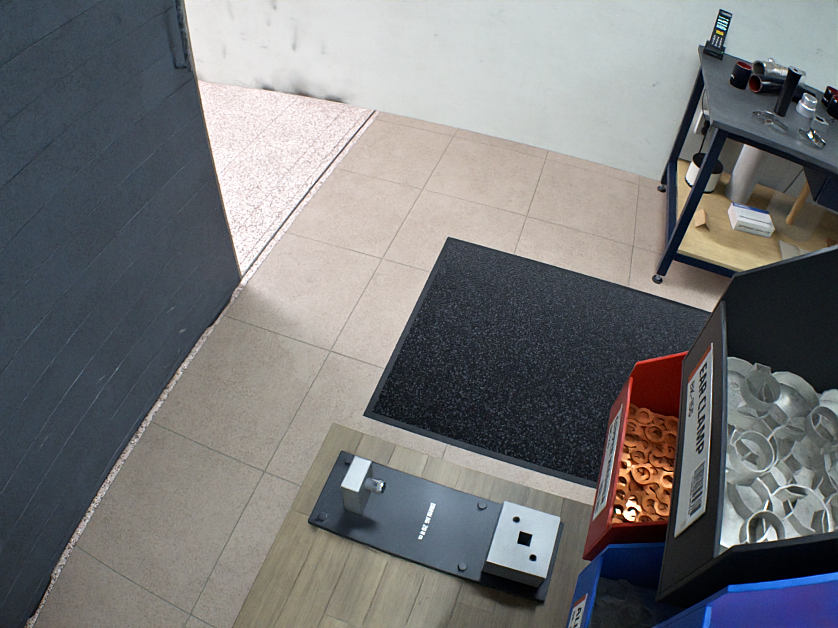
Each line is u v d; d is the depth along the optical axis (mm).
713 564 176
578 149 2824
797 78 1647
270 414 1804
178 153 1554
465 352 2002
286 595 631
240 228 2377
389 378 1914
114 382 1541
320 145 2809
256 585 636
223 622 1359
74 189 1195
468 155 2807
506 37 2518
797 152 1627
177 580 1421
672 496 250
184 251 1733
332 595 636
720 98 1798
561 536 699
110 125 1246
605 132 2701
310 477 738
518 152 2853
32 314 1158
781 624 168
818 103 1934
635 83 2460
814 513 226
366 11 2636
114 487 1584
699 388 258
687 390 280
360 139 2858
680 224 2050
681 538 218
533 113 2765
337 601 632
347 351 1987
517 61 2590
